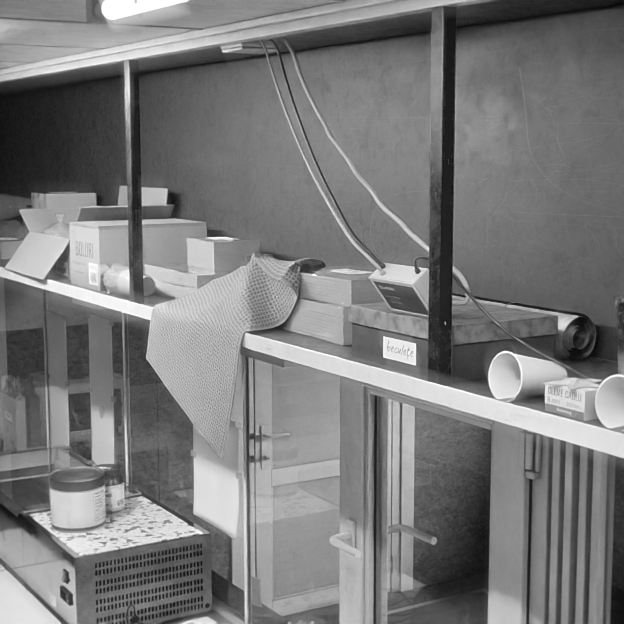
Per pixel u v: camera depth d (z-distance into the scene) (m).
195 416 2.473
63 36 2.452
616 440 1.469
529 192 2.148
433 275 1.771
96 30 2.333
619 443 1.465
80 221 3.212
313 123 2.760
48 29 2.311
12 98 4.642
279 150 2.903
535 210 2.138
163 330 2.597
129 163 2.719
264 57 2.932
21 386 5.461
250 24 2.139
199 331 2.447
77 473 3.398
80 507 3.324
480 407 1.691
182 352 2.517
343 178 2.669
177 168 3.407
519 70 2.147
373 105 2.548
